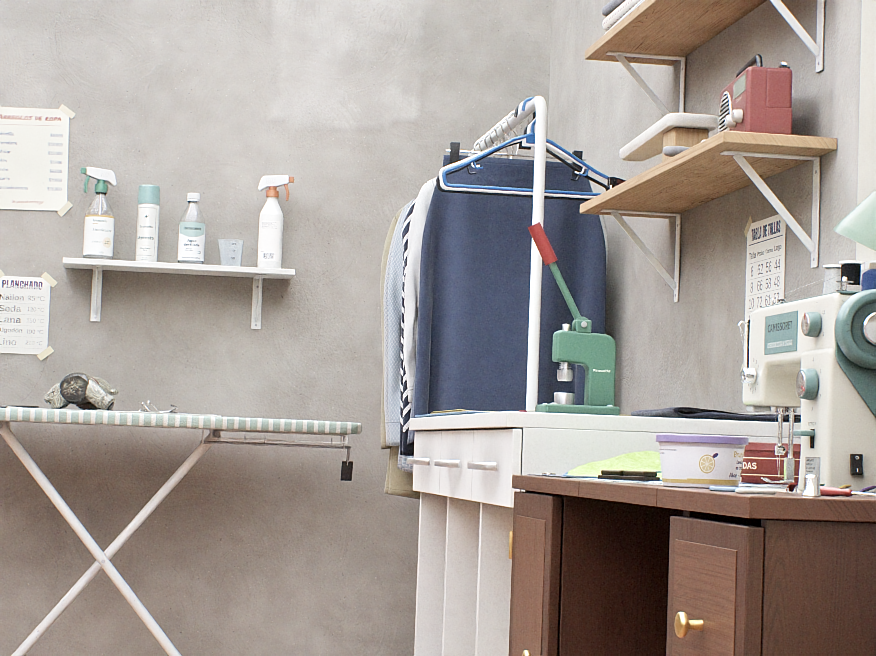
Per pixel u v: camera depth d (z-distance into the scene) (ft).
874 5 10.078
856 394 7.191
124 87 17.072
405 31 17.536
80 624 16.740
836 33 10.429
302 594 17.074
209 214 17.136
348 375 17.261
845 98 10.238
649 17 12.140
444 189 14.190
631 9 12.593
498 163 14.577
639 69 14.524
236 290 17.139
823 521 6.055
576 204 14.659
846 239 10.137
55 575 16.724
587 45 16.256
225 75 17.233
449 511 12.050
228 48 17.252
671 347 13.313
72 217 16.935
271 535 17.062
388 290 15.320
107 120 17.034
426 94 17.532
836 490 6.403
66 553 16.751
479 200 14.530
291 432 16.117
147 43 17.128
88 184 16.976
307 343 17.217
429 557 13.133
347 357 17.267
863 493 6.268
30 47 16.958
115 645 16.780
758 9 11.774
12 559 16.674
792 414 8.128
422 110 17.517
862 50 10.052
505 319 14.492
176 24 17.183
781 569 6.021
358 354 17.285
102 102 17.034
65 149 16.947
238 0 17.293
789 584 6.023
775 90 10.460
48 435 16.784
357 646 17.130
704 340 12.565
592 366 10.192
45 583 16.707
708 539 6.410
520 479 9.459
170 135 17.119
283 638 17.026
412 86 17.514
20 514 16.706
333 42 17.414
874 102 10.046
